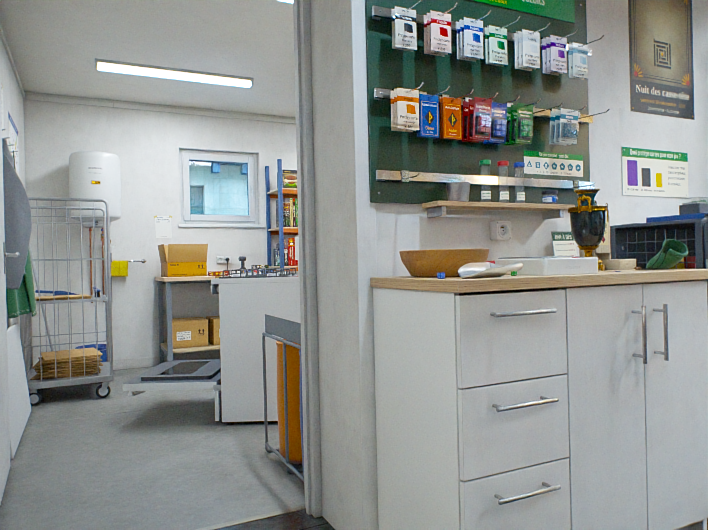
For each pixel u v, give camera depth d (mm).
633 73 2363
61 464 2728
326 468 2062
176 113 5460
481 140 1912
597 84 2272
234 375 3314
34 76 4527
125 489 2404
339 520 1965
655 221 2171
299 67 2117
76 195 4750
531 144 2096
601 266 1905
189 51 4075
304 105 2095
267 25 3661
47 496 2349
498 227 1997
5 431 2516
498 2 2027
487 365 1427
